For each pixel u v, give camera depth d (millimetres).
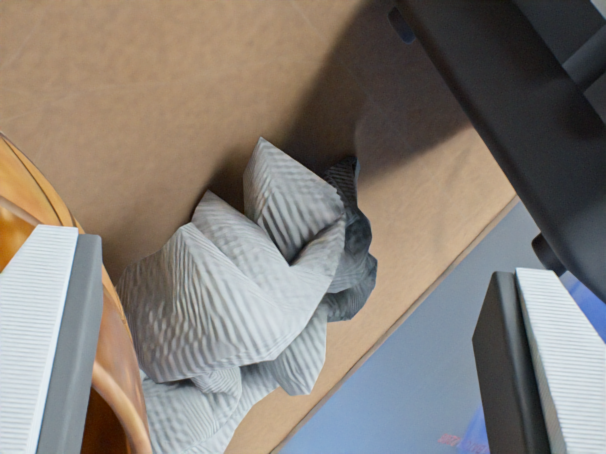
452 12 174
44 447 67
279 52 189
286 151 209
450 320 293
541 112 159
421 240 259
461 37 171
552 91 159
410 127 225
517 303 80
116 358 120
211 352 172
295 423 292
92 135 180
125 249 205
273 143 206
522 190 158
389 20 186
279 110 200
